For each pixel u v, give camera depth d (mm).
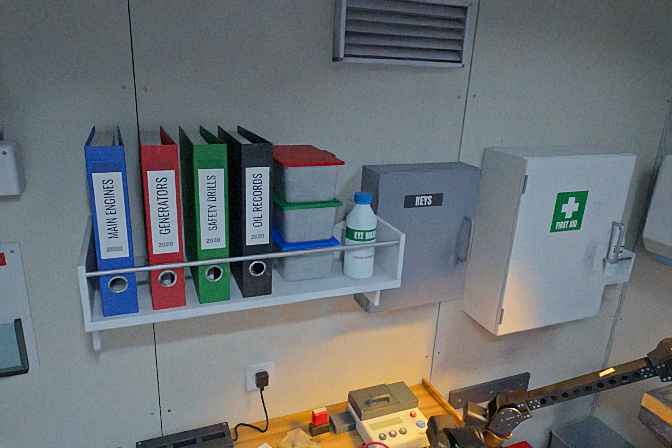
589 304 1601
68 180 1067
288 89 1189
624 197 1503
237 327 1340
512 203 1374
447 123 1391
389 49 1227
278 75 1169
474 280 1558
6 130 995
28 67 976
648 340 1863
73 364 1198
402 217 1306
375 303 1221
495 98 1425
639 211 1831
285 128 1216
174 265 903
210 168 884
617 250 1506
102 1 989
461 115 1401
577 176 1398
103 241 853
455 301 1617
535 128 1517
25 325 1119
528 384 1902
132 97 1064
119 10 1005
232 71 1127
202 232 915
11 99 982
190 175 934
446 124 1391
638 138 1706
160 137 1112
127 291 897
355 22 1177
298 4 1136
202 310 948
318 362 1483
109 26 1007
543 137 1541
